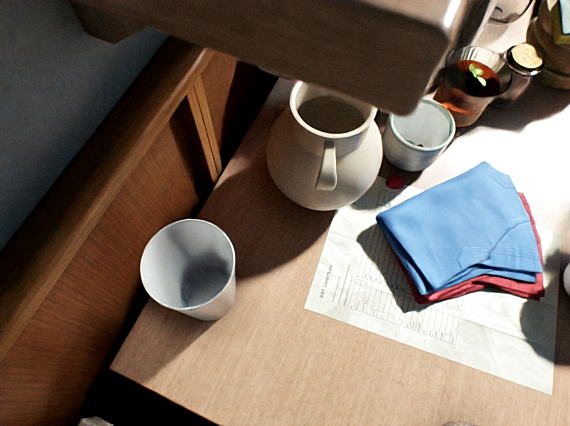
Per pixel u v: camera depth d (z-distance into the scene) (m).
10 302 0.258
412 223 0.508
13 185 0.263
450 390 0.450
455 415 0.439
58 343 0.374
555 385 0.454
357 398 0.445
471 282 0.495
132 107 0.325
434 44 0.067
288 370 0.455
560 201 0.553
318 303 0.487
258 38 0.082
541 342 0.473
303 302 0.488
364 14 0.068
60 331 0.370
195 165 0.513
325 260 0.510
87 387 0.468
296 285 0.496
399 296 0.493
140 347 0.462
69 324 0.379
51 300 0.339
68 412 0.447
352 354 0.464
